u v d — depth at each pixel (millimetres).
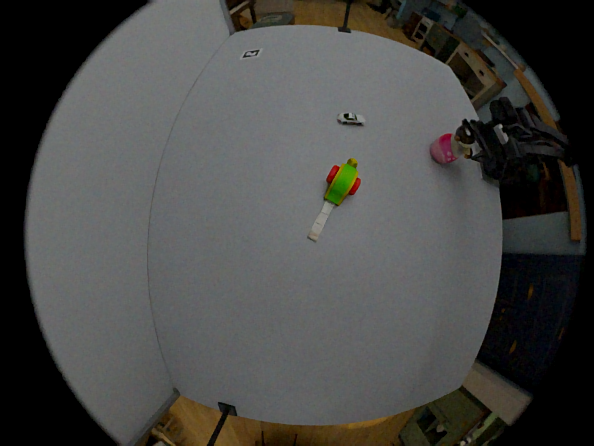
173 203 372
